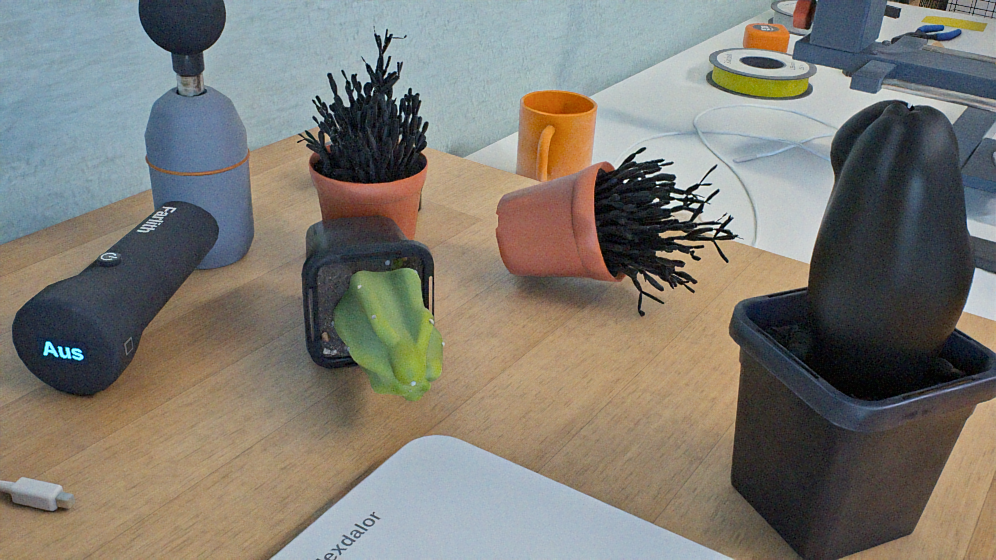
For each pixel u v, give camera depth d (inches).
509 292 25.12
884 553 17.56
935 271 14.91
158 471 18.50
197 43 22.78
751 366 17.33
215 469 18.63
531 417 20.55
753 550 17.46
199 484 18.24
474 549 16.16
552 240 23.94
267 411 20.28
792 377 15.98
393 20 37.60
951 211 14.64
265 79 33.01
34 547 16.66
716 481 19.05
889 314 15.28
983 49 64.38
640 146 45.74
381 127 25.58
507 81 45.79
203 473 18.51
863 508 16.73
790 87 53.01
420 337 18.61
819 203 40.98
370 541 16.20
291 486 18.32
